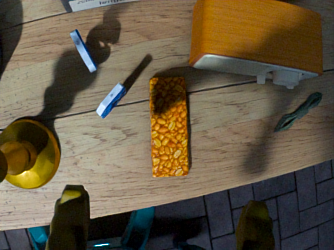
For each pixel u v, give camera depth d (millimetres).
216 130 390
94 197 372
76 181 369
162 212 1190
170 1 381
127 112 376
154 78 365
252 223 192
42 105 363
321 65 319
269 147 399
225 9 303
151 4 378
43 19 362
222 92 390
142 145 378
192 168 386
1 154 249
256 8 308
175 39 382
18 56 358
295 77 333
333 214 1291
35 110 362
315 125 408
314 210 1275
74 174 369
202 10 312
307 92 406
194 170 387
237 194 1226
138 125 378
